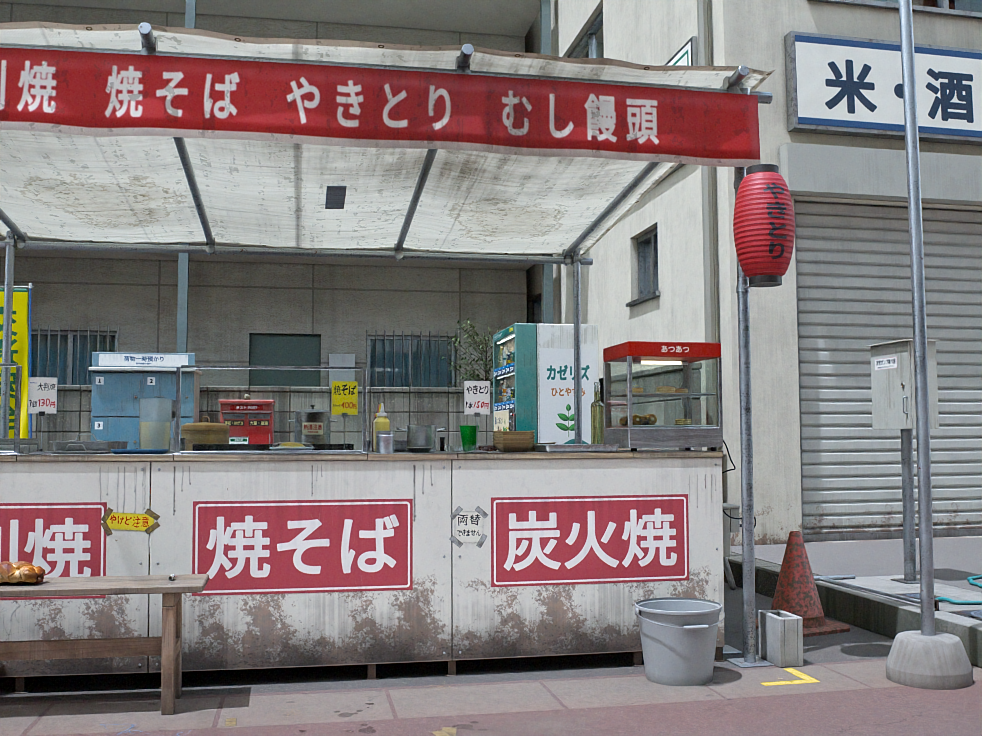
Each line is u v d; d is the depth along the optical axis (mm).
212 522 3534
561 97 3755
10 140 4313
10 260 5688
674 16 7844
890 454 7043
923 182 7001
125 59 3453
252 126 3522
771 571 5413
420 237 6018
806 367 6961
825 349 7013
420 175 4903
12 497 3409
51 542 3423
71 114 3407
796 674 3642
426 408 10037
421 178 4923
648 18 8445
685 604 3769
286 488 3593
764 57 6957
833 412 6991
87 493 3459
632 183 5085
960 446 7159
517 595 3729
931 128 7064
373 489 3653
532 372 8275
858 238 7121
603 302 9667
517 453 3761
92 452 3574
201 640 3498
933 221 7253
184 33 3484
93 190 4957
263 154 4575
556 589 3760
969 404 7197
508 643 3710
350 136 3593
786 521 6741
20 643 3156
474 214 5536
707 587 3877
